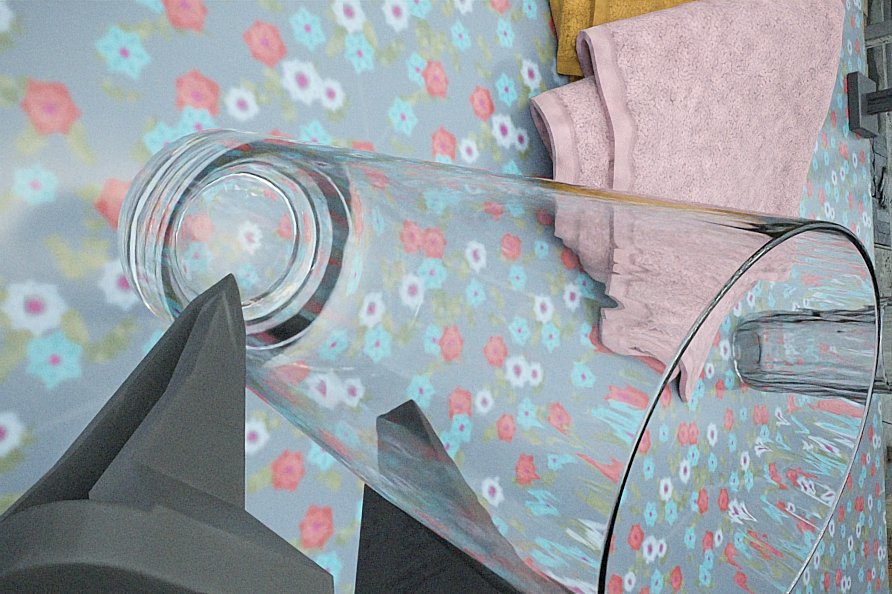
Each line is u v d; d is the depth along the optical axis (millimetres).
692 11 381
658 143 375
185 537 59
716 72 387
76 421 221
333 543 285
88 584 54
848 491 717
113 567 53
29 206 214
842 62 753
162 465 82
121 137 233
